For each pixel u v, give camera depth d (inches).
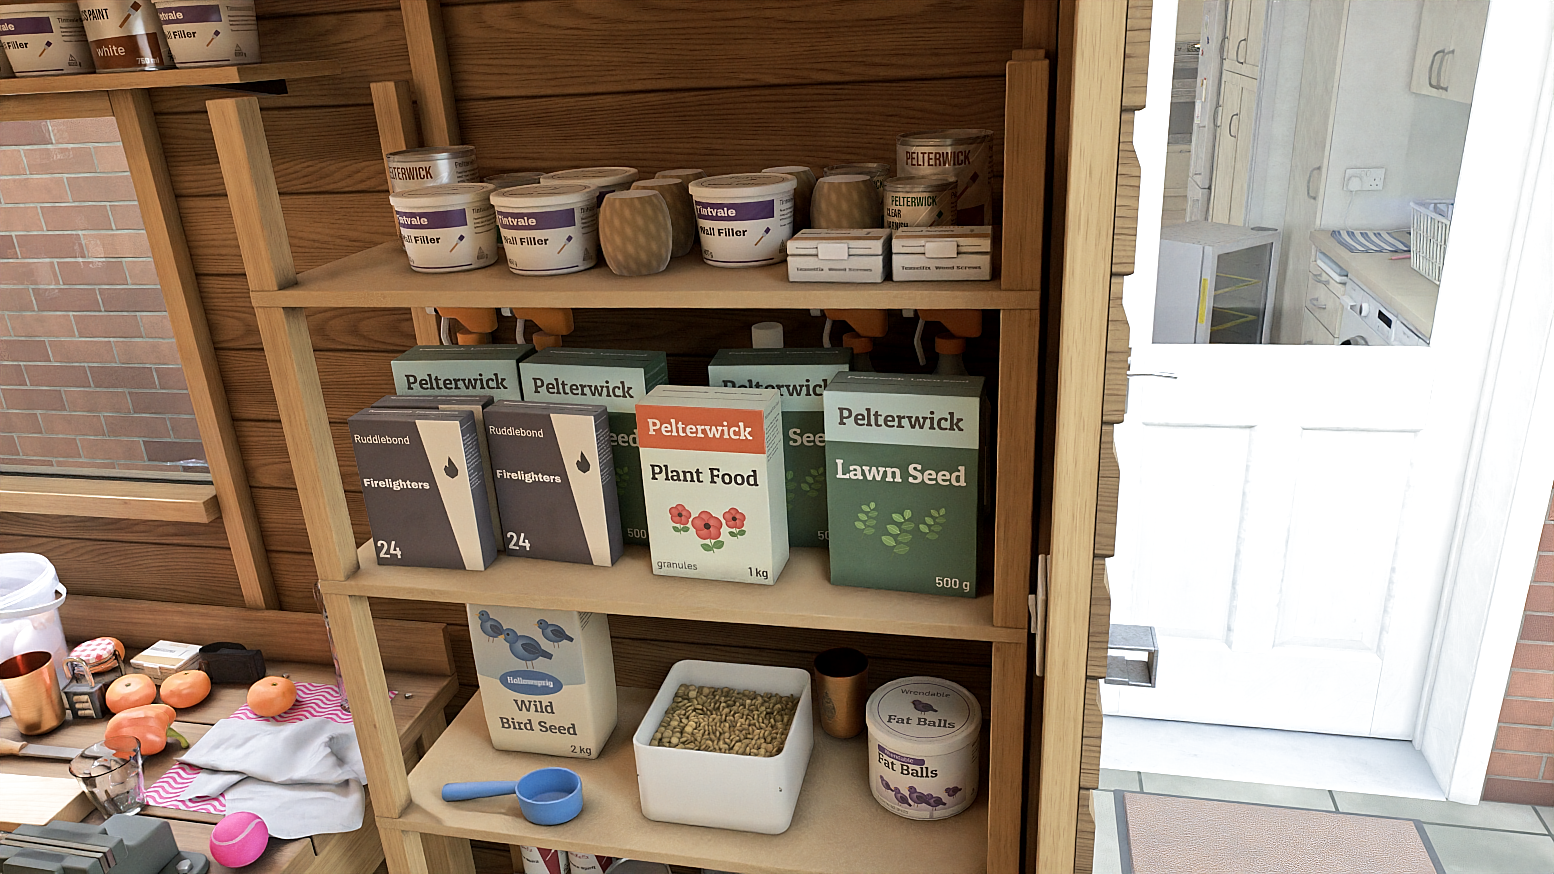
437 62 54.18
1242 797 103.09
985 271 39.90
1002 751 45.89
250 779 59.26
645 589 48.26
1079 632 35.61
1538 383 86.21
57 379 120.44
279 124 58.75
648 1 51.96
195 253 63.04
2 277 116.87
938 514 44.92
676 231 46.83
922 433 43.79
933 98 50.69
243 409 66.47
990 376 55.07
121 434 121.32
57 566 75.13
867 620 44.89
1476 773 99.24
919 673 62.62
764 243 44.29
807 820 53.92
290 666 70.14
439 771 59.15
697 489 47.18
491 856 76.18
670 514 48.05
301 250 61.37
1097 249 30.95
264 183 44.44
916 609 45.34
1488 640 94.64
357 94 57.09
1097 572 34.63
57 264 114.59
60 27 52.96
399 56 55.79
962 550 45.22
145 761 61.45
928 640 61.67
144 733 60.43
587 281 43.84
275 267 45.25
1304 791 103.41
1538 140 86.13
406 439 48.94
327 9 55.72
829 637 63.09
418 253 46.78
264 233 44.58
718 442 46.03
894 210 42.94
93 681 65.25
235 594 72.36
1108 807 102.81
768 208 43.74
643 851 52.60
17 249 115.03
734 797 52.59
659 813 54.06
